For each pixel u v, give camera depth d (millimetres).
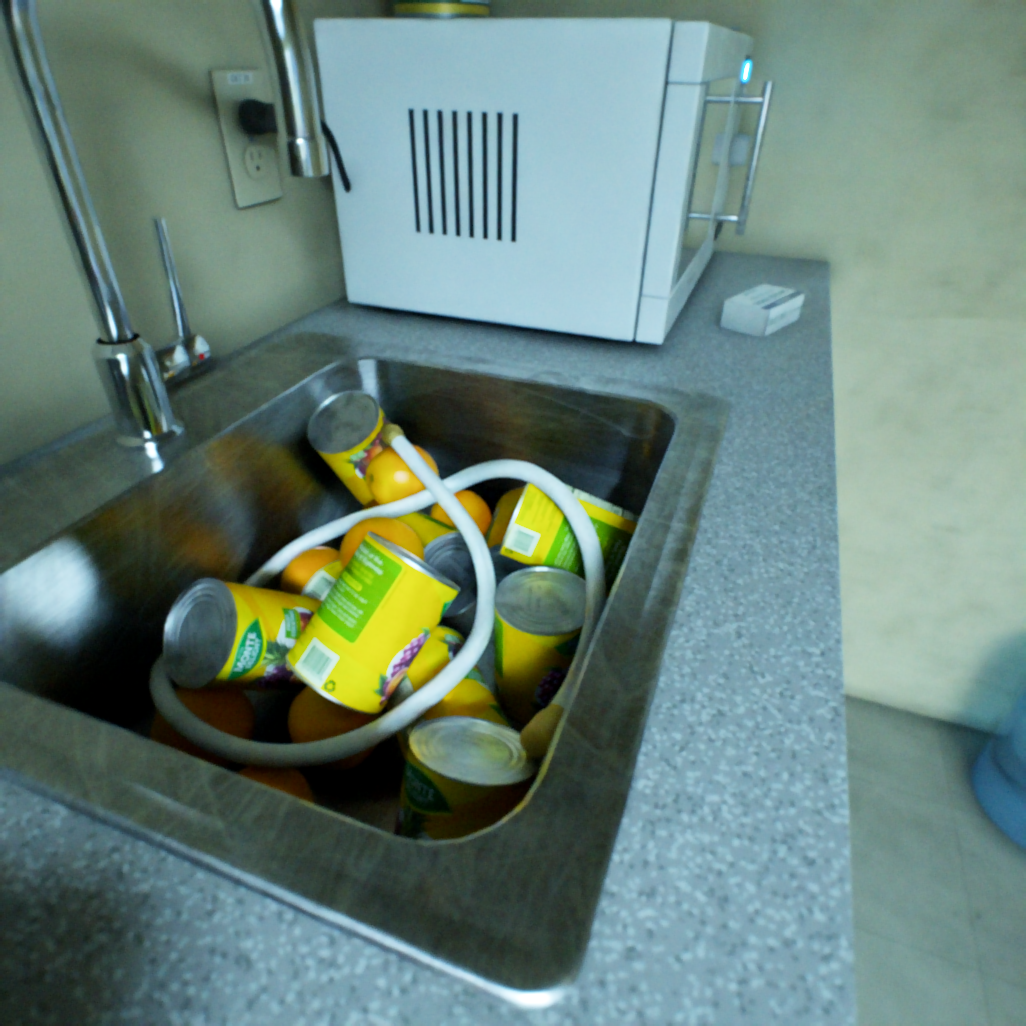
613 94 602
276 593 503
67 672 460
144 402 516
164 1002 226
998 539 1207
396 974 233
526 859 265
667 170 619
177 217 614
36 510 460
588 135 627
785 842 275
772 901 255
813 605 394
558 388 650
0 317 490
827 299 899
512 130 648
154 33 555
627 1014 225
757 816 284
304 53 344
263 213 714
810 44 936
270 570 612
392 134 691
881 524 1270
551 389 653
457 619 627
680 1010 226
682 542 437
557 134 636
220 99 625
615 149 625
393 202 730
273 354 703
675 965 237
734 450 549
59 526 445
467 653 471
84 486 486
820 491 499
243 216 689
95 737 309
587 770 298
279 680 491
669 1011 225
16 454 523
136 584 502
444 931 241
